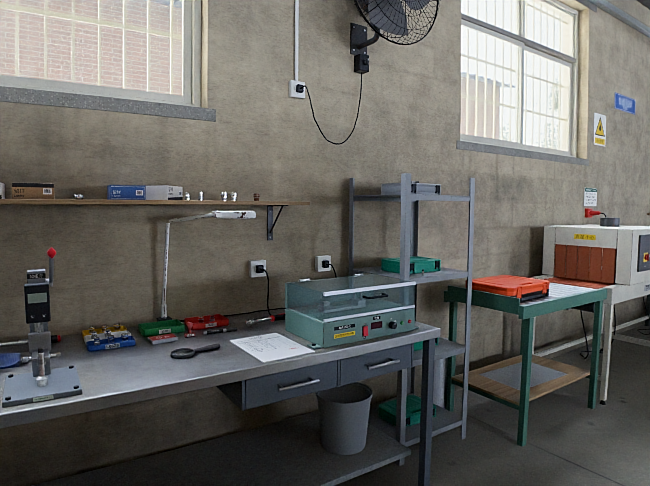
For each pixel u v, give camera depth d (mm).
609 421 2726
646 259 3056
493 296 2528
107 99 1875
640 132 4721
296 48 2339
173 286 2087
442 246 3067
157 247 2036
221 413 2255
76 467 1893
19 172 1721
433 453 2408
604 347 2955
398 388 2277
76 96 1809
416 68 2840
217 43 2127
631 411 2853
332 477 1886
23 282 1751
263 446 2135
